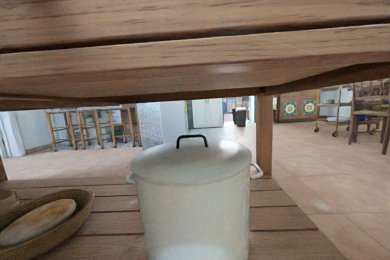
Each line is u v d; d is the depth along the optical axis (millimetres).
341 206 821
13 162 1972
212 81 362
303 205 846
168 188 251
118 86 352
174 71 102
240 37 88
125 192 744
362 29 85
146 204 286
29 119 2408
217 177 247
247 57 89
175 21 87
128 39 92
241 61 90
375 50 87
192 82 359
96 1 87
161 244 285
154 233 290
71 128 2363
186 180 241
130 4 86
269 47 88
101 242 468
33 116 2466
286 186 1043
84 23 89
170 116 1754
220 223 271
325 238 436
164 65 92
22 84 114
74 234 505
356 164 1314
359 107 1855
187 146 400
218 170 264
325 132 2609
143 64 92
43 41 91
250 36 87
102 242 468
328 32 86
